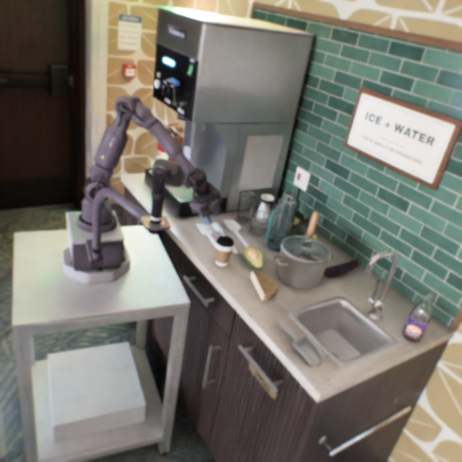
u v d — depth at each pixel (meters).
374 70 1.638
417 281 1.609
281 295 1.538
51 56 3.148
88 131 3.267
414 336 1.409
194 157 2.204
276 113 1.909
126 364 2.004
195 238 1.790
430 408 1.651
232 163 1.911
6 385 2.098
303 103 1.973
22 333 1.330
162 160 1.042
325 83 1.848
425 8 1.454
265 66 1.764
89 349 2.047
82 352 2.024
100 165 1.422
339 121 1.813
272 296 1.507
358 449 1.575
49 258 1.620
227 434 1.700
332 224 1.927
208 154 2.086
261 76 1.777
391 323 1.497
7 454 1.811
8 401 2.025
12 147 3.299
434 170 1.478
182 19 1.658
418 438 1.715
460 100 1.389
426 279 1.577
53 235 1.759
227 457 1.725
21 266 1.552
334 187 1.887
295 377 1.252
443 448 1.627
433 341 1.447
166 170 1.006
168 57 1.789
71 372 1.916
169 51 1.778
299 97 1.936
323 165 1.923
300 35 1.783
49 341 2.381
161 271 1.660
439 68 1.431
